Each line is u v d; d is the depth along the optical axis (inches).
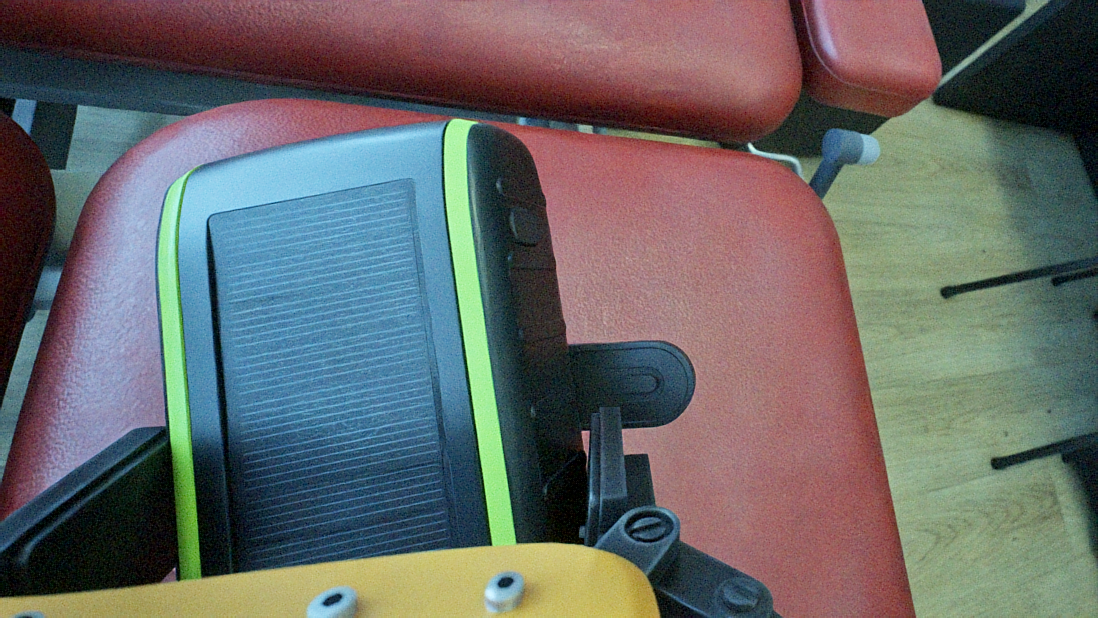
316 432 4.61
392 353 4.70
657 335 10.79
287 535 4.53
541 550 3.25
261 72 10.73
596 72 12.99
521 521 4.62
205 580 2.82
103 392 7.22
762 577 9.97
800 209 13.88
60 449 6.97
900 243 51.56
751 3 15.77
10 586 3.43
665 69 13.73
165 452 4.59
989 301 54.62
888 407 43.99
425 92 12.02
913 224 53.39
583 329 10.15
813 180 17.38
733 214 12.77
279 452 4.59
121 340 7.46
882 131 56.34
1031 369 53.92
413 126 5.11
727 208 12.76
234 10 9.82
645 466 5.44
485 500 4.60
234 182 4.89
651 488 5.13
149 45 9.77
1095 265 43.80
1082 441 42.71
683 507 9.79
